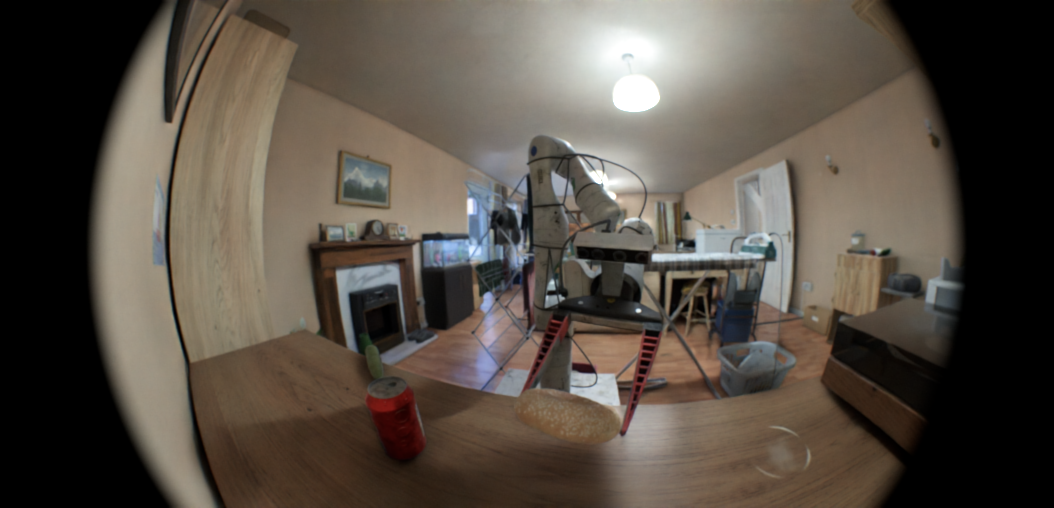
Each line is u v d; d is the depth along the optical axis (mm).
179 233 217
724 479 144
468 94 1796
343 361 460
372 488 164
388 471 197
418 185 2631
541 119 2352
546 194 566
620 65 1388
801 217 1777
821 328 1225
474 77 1561
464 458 243
